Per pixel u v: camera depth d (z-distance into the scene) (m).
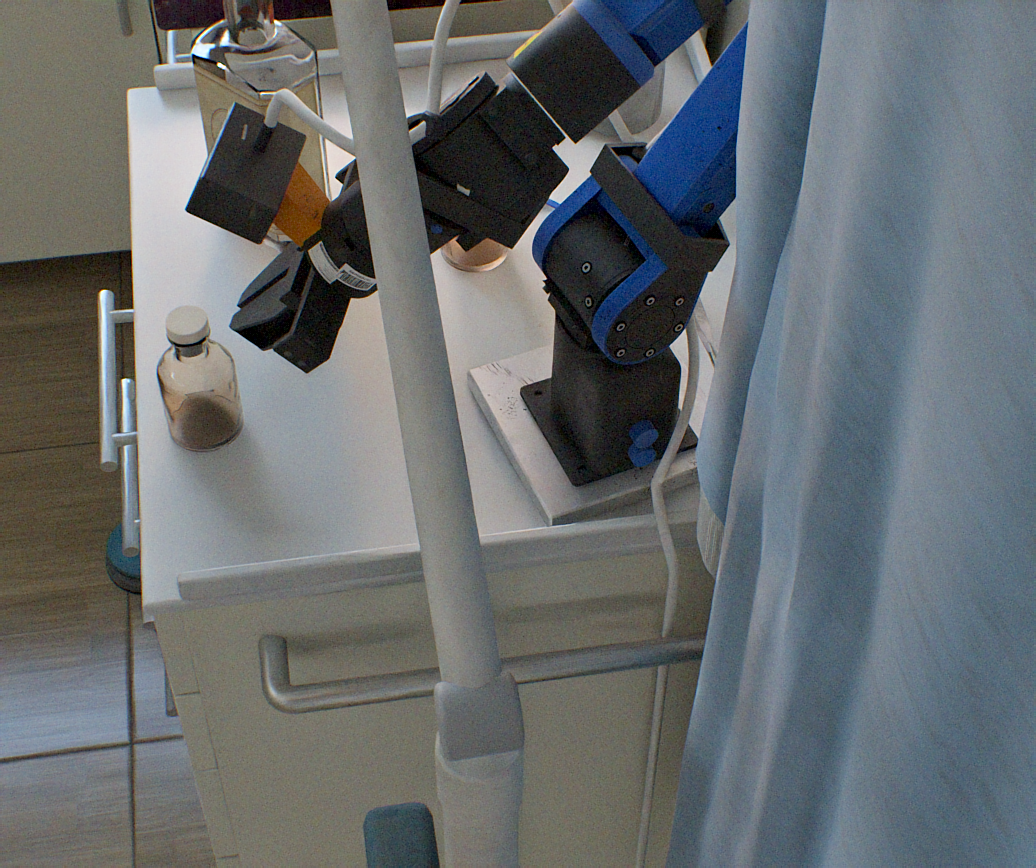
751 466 0.874
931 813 0.624
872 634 0.688
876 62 0.582
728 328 0.924
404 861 0.862
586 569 1.165
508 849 0.767
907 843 0.649
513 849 0.774
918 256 0.578
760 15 0.749
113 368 1.322
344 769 1.305
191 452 1.194
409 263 0.744
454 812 0.736
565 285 1.099
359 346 1.258
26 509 2.234
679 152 1.058
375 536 1.150
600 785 1.383
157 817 1.962
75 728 2.033
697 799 1.149
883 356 0.625
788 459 0.769
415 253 0.746
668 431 1.155
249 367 1.244
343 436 1.204
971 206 0.514
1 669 2.083
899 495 0.615
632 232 1.075
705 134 1.047
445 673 0.704
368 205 0.756
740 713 0.916
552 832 1.428
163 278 1.300
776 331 0.818
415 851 0.866
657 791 1.405
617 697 1.290
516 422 1.193
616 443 1.141
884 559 0.649
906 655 0.615
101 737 2.026
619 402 1.113
